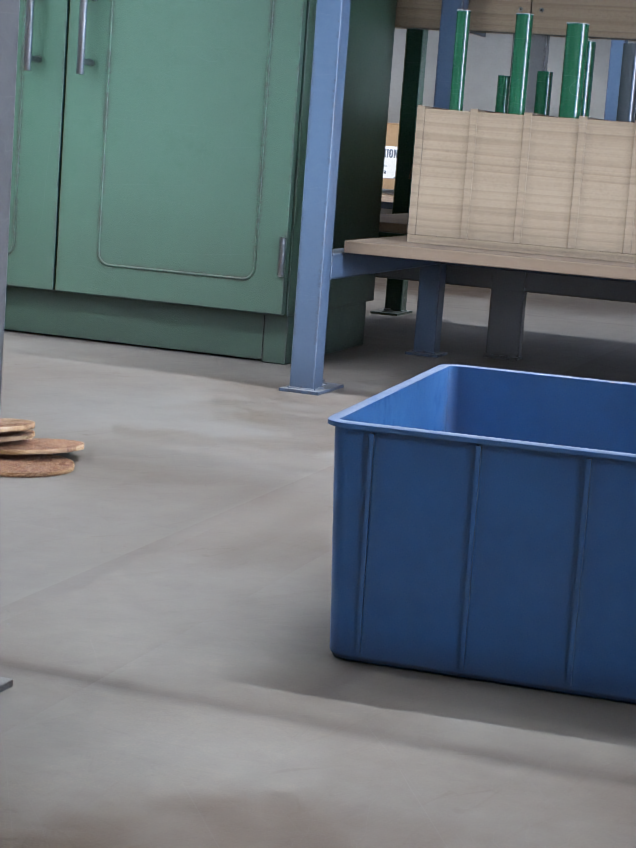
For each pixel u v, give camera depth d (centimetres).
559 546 119.3
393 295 385.6
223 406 237.3
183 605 136.8
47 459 188.4
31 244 292.5
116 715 110.2
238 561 152.1
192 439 210.3
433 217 264.0
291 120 274.5
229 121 278.0
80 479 182.0
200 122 279.7
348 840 93.2
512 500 119.6
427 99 551.1
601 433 154.9
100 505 170.3
